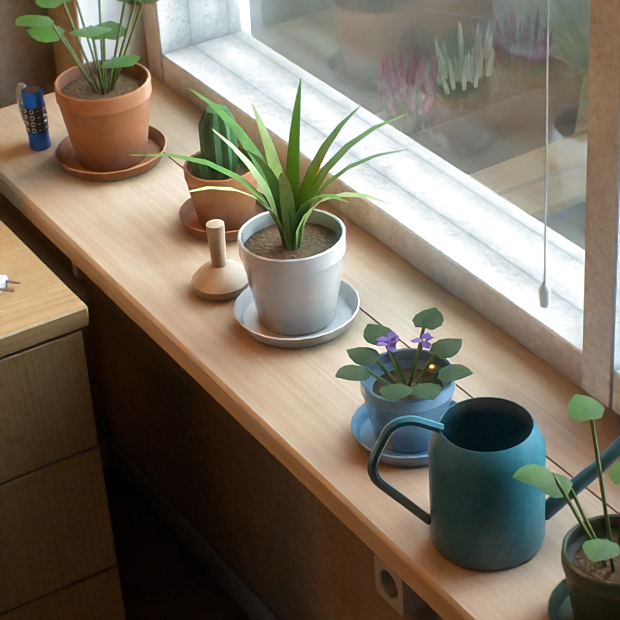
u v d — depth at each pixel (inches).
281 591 106.59
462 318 83.80
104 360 120.80
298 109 82.08
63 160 99.04
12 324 87.41
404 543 70.67
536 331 80.25
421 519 69.92
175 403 111.65
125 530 119.97
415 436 74.46
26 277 91.01
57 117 104.00
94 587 96.75
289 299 81.64
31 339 87.54
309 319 82.57
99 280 90.05
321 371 80.90
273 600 108.23
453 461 66.97
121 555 117.87
